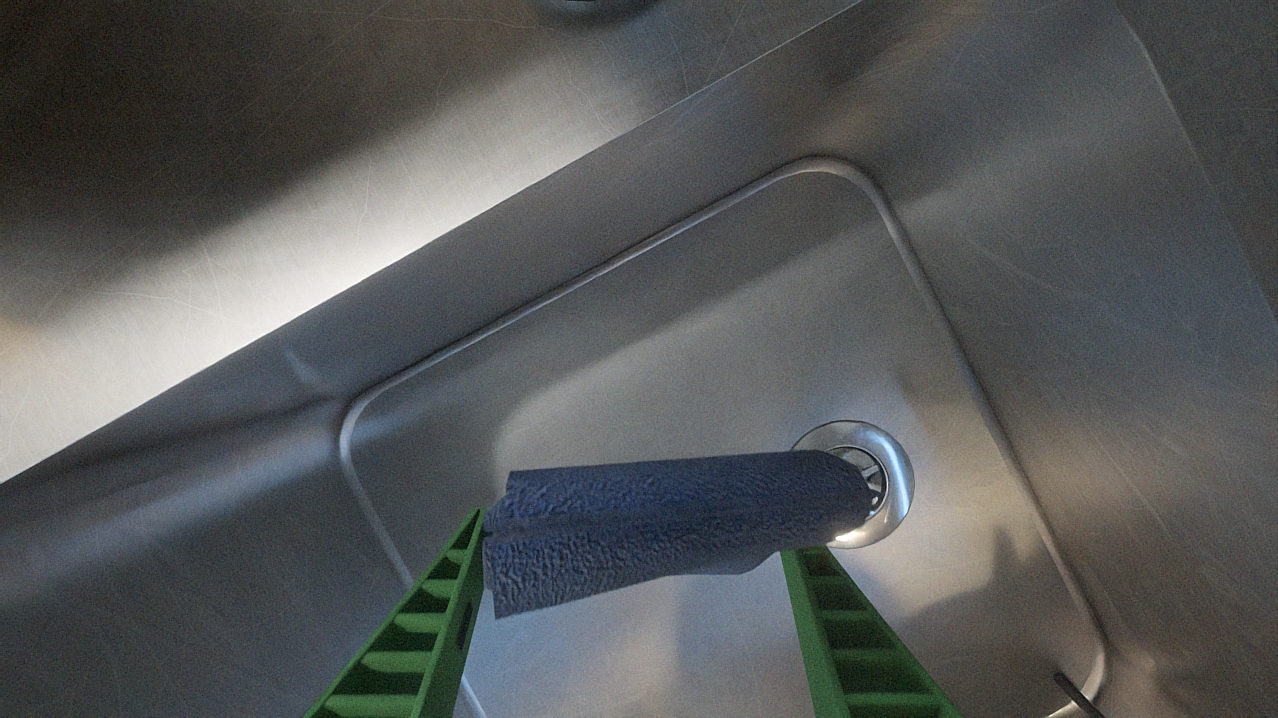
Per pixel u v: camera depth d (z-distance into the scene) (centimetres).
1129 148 19.8
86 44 20.0
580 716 47.1
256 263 20.1
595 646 46.6
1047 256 27.1
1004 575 43.7
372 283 20.8
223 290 20.3
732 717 46.1
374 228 19.7
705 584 45.5
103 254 20.5
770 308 43.5
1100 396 28.5
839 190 42.5
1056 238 25.8
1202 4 17.3
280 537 38.5
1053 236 26.0
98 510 27.8
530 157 19.1
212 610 32.2
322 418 43.5
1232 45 17.3
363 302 22.5
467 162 19.3
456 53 19.1
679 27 18.5
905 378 43.1
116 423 21.6
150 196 20.2
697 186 33.7
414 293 25.1
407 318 29.0
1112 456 30.1
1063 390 31.6
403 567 47.2
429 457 46.4
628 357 44.6
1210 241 18.6
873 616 14.0
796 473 12.5
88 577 27.4
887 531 44.0
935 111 29.0
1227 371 20.5
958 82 25.7
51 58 20.1
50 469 23.1
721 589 45.4
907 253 42.3
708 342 44.0
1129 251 22.1
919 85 27.4
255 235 20.0
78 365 20.9
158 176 20.2
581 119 18.9
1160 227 20.2
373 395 46.3
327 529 42.5
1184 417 23.6
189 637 30.4
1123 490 30.7
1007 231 29.2
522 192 19.5
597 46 18.7
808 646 14.4
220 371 21.9
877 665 13.2
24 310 20.9
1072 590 43.3
